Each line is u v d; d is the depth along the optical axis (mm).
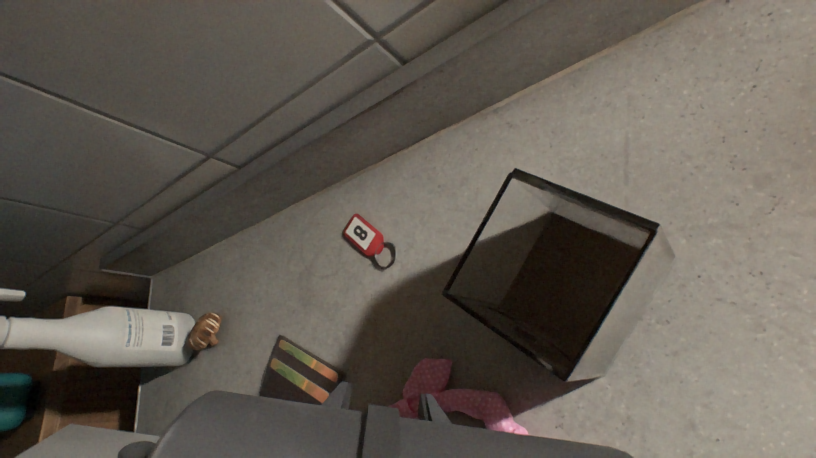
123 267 580
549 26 262
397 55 299
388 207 374
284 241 454
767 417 197
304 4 253
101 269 579
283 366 399
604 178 268
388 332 342
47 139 343
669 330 228
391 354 335
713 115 239
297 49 284
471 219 320
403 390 302
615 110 274
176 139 361
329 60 296
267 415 56
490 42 270
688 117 247
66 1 235
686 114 248
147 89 303
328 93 328
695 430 211
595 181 271
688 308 225
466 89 310
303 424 55
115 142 356
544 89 309
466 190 329
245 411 56
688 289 227
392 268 355
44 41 258
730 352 210
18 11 238
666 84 259
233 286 492
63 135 340
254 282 469
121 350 446
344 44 284
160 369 550
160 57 278
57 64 275
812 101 215
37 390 688
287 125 360
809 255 202
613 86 278
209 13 251
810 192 207
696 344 219
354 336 362
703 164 237
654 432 221
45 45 260
